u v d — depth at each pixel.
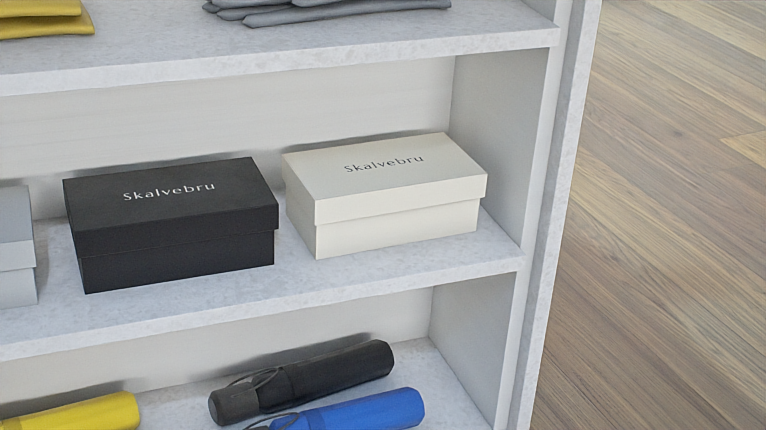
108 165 1.094
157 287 0.994
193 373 1.278
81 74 0.806
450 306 1.308
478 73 1.137
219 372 1.292
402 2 0.962
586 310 1.627
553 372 1.483
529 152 1.050
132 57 0.829
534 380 1.184
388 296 1.334
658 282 1.711
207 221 0.981
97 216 0.960
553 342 1.547
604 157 2.123
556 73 1.000
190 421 1.220
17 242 0.915
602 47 2.713
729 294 1.691
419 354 1.359
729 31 2.889
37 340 0.913
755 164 2.134
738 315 1.639
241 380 1.292
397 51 0.902
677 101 2.412
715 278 1.733
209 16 0.927
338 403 1.195
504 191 1.116
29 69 0.795
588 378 1.475
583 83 0.992
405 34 0.914
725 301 1.672
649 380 1.479
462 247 1.091
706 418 1.412
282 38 0.888
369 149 1.119
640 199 1.968
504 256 1.080
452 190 1.076
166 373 1.262
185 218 0.970
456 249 1.087
